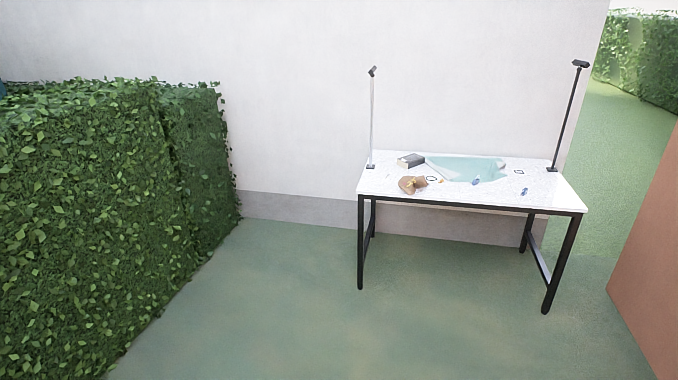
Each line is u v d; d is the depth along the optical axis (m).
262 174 3.198
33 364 1.571
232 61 2.775
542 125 2.453
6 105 1.660
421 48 2.413
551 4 2.126
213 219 2.928
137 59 2.964
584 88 2.288
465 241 3.018
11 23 3.094
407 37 2.403
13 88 2.936
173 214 2.418
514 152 2.584
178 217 2.489
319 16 2.473
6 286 1.418
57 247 1.619
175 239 2.453
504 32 2.253
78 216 1.735
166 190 2.322
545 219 2.759
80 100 1.704
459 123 2.583
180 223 2.516
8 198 1.419
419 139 2.709
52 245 1.617
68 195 1.674
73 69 3.162
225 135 2.952
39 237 1.540
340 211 3.180
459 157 2.586
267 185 3.241
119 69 3.049
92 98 1.734
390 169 2.429
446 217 2.957
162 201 2.315
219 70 2.836
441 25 2.321
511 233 2.883
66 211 1.671
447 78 2.462
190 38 2.769
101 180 1.847
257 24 2.599
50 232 1.603
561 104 2.364
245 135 3.054
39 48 3.146
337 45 2.535
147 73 3.002
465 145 2.646
